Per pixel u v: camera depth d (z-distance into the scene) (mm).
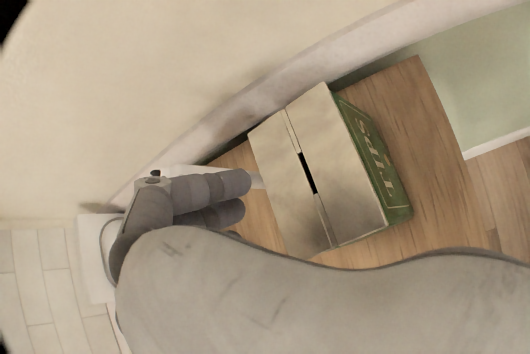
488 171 945
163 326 52
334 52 232
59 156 255
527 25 223
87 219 399
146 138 302
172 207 109
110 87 196
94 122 231
